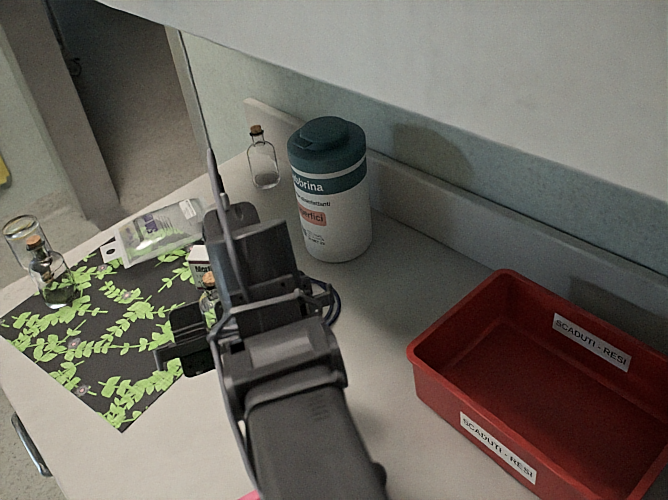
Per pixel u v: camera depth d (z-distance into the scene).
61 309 0.844
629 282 0.642
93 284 0.878
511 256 0.758
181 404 0.692
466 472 0.586
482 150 0.738
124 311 0.824
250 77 1.066
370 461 0.256
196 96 1.258
